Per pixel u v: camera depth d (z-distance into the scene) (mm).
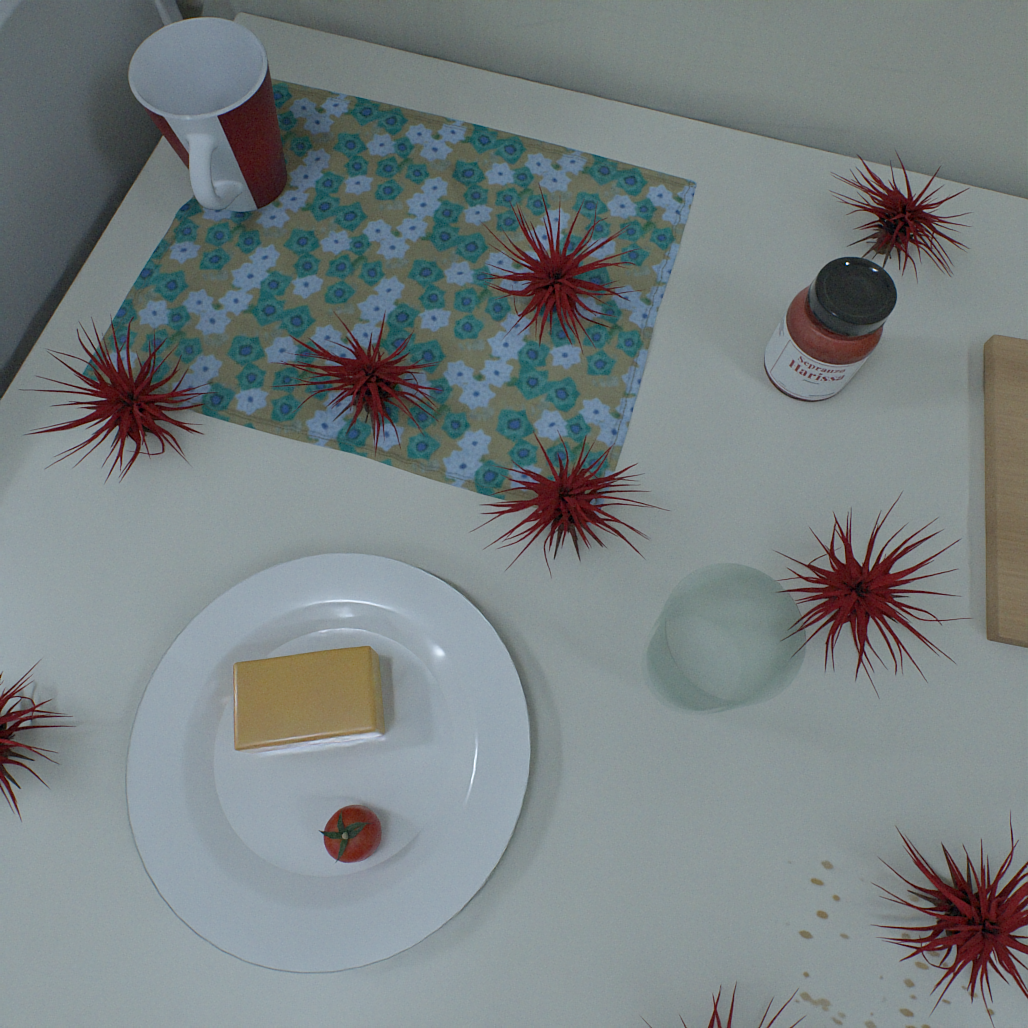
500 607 487
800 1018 411
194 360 546
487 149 614
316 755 452
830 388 517
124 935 423
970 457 525
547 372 545
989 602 485
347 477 517
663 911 429
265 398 536
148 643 478
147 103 496
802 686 472
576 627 483
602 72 639
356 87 637
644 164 611
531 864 436
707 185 604
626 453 525
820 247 585
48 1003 411
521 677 472
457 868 421
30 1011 410
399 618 472
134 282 569
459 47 659
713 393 541
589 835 442
